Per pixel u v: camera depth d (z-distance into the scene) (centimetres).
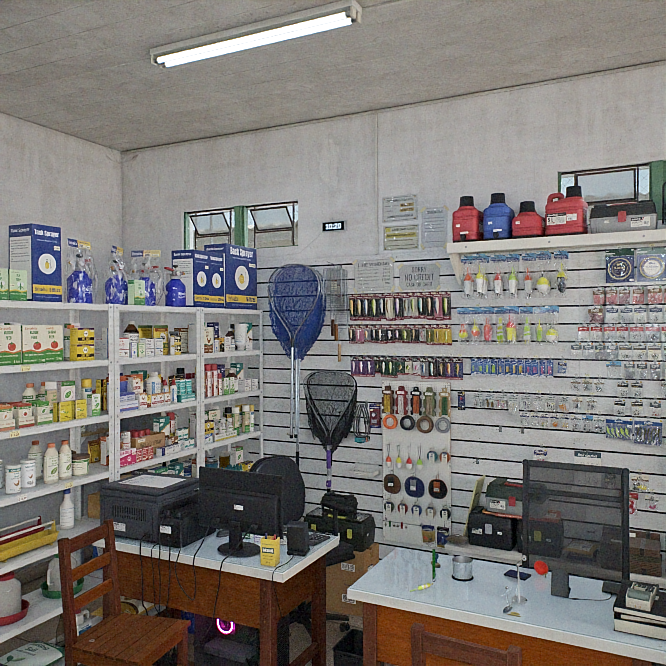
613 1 310.3
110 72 391.8
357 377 465.6
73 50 361.1
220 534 343.9
